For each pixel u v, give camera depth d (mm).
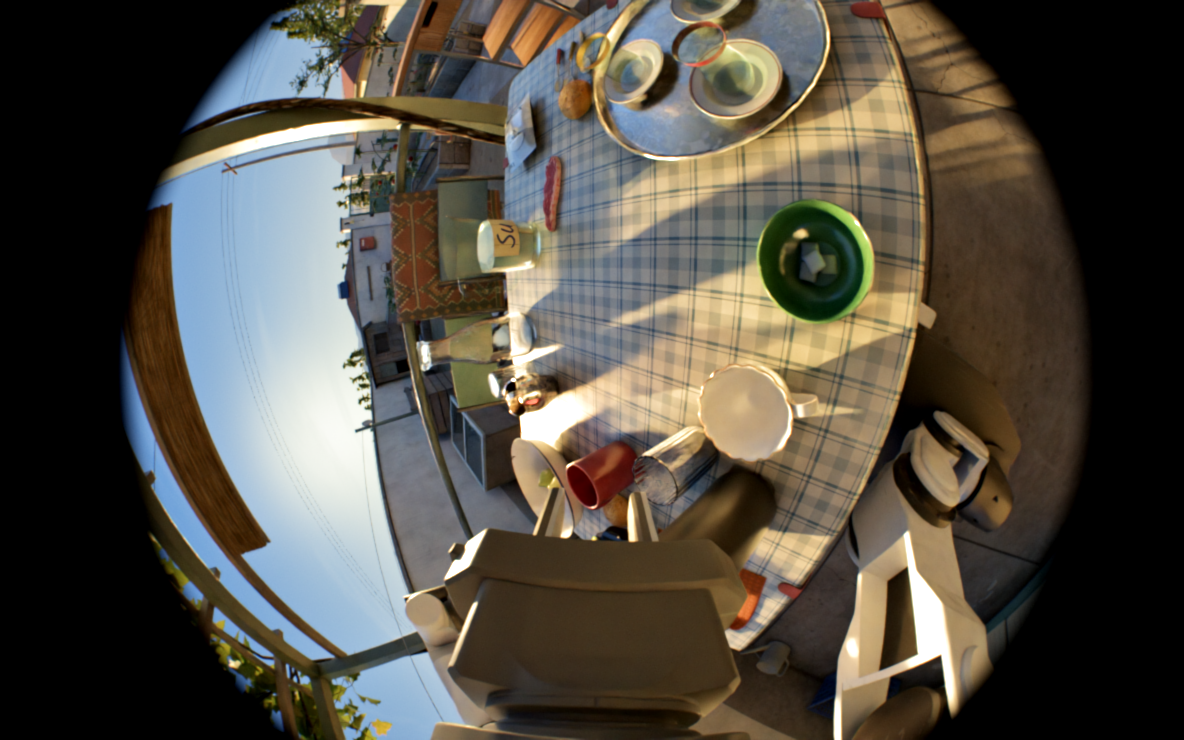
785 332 268
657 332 392
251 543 499
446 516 2388
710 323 331
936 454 247
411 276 876
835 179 184
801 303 232
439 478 2896
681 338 366
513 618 67
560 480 564
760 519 274
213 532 331
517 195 568
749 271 280
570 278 499
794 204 190
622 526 522
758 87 189
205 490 345
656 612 74
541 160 481
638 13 229
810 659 919
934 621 84
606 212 402
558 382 608
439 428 3510
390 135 4350
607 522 610
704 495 314
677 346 374
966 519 288
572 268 489
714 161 266
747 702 867
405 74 815
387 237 5274
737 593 85
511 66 1094
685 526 262
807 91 150
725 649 57
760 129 202
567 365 568
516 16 763
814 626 918
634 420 466
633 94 284
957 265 410
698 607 74
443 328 4496
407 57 720
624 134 333
